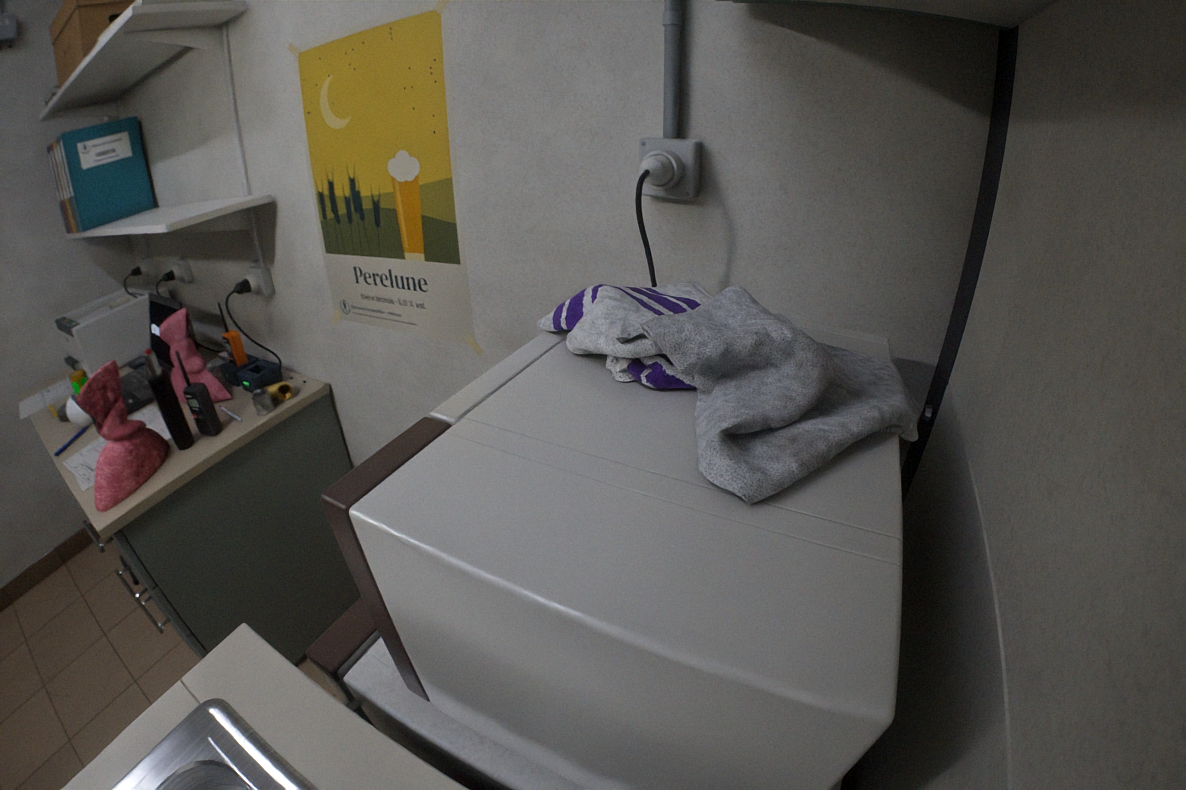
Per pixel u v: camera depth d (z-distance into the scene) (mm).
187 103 1030
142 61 900
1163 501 130
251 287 1129
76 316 1377
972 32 390
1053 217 272
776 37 494
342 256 998
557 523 288
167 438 1004
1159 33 125
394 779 324
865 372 432
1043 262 288
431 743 413
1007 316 355
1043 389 268
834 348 478
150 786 275
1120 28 157
